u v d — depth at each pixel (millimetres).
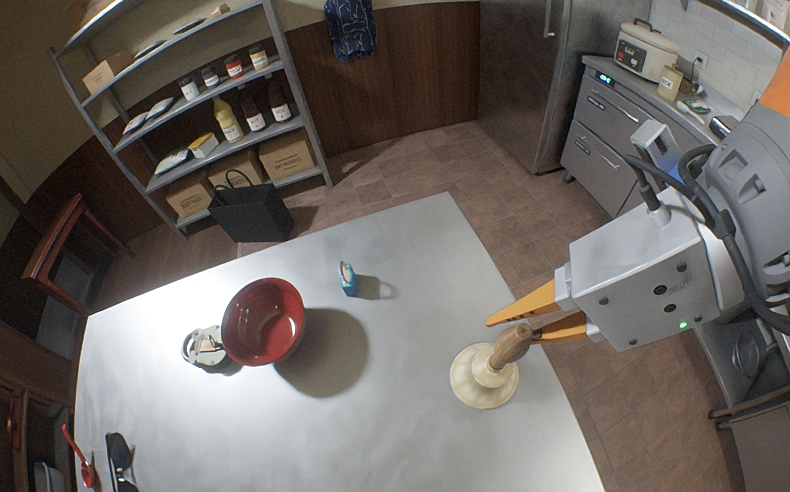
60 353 1306
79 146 1172
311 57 1452
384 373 320
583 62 977
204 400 315
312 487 243
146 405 309
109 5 531
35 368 861
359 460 260
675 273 93
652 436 685
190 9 950
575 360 993
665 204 103
